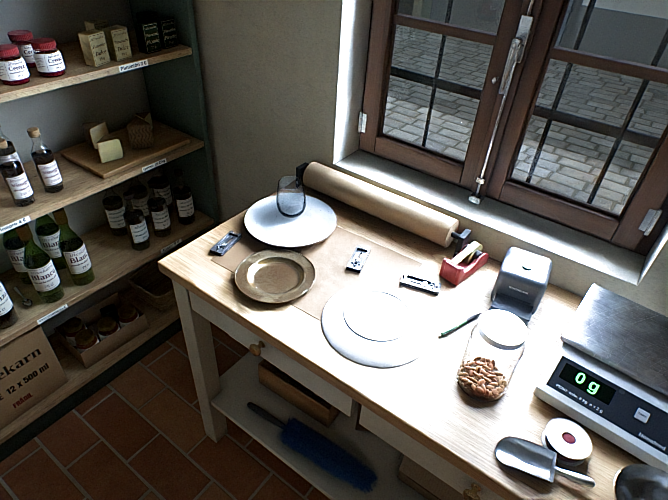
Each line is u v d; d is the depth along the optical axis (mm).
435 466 942
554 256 1192
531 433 885
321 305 1120
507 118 1177
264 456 1699
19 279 1640
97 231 1879
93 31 1331
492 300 1146
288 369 1119
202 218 1989
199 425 1781
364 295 1117
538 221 1297
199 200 1990
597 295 1046
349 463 1351
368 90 1393
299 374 1098
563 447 837
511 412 918
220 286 1152
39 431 1713
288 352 1027
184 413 1817
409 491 1373
